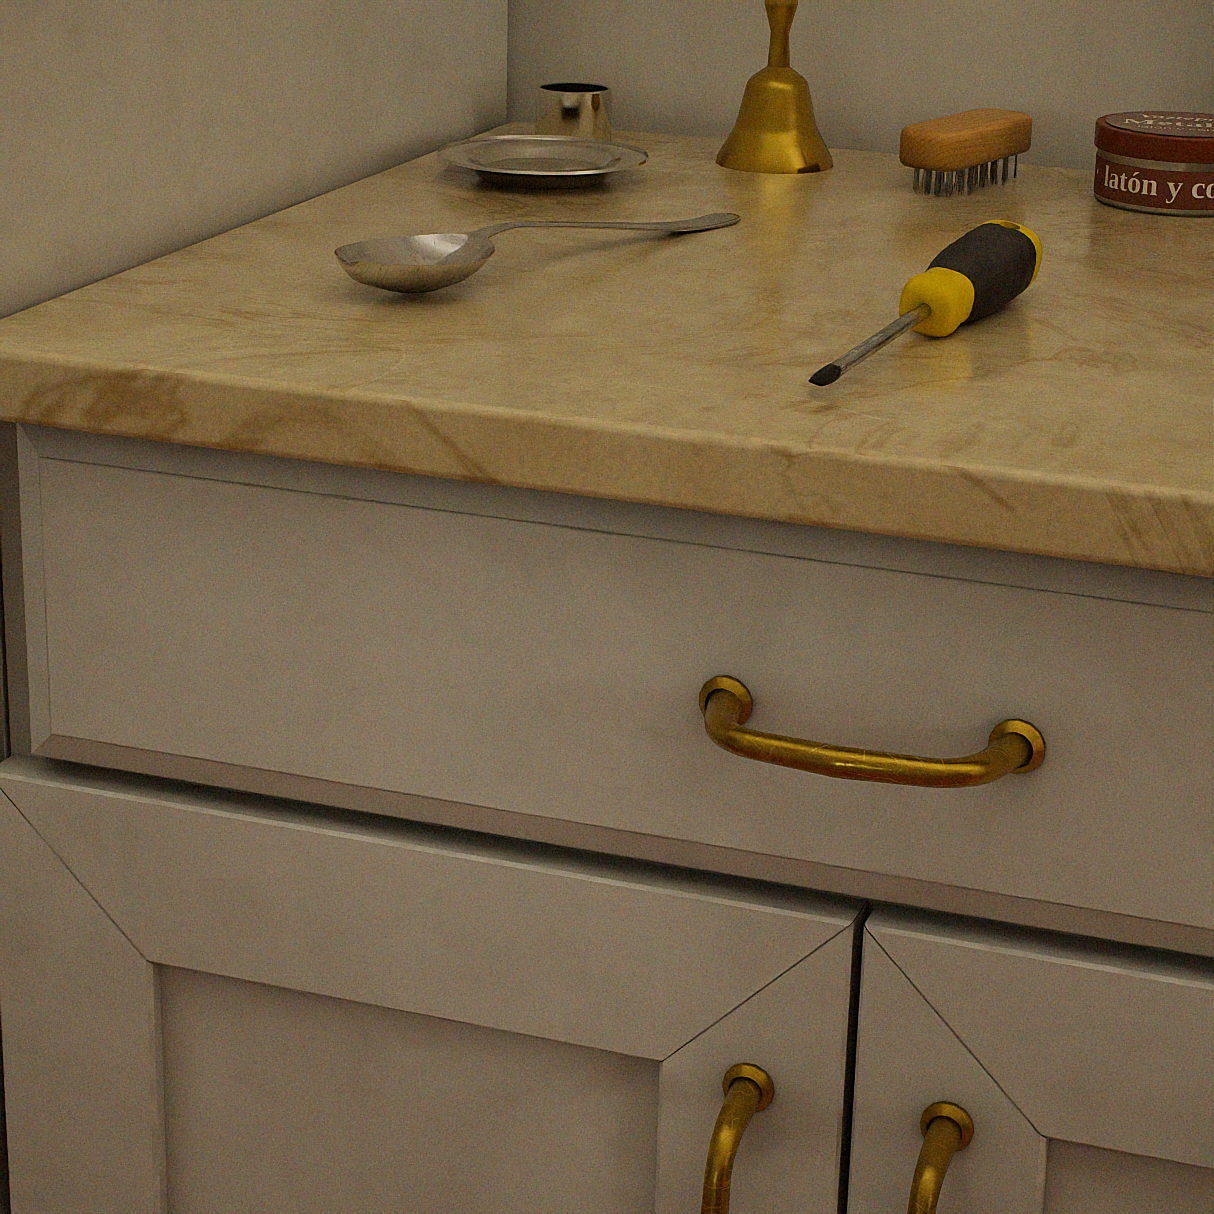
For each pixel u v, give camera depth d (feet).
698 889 3.561
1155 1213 3.483
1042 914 3.399
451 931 3.686
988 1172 3.517
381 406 3.423
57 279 3.899
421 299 3.912
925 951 3.455
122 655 3.735
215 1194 3.987
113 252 4.035
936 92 5.121
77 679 3.771
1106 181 4.675
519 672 3.535
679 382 3.511
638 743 3.507
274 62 4.429
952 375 3.578
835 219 4.523
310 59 4.547
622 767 3.525
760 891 3.560
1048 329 3.831
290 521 3.584
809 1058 3.557
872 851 3.440
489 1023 3.708
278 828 3.731
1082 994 3.400
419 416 3.409
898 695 3.366
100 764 3.824
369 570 3.566
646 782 3.519
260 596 3.633
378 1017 3.799
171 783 3.846
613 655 3.482
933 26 5.087
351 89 4.707
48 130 3.825
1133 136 4.598
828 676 3.390
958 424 3.354
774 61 4.918
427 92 5.004
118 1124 3.976
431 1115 3.817
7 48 3.702
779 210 4.583
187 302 3.860
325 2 4.571
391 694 3.609
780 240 4.354
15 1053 4.002
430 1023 3.772
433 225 4.400
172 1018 3.920
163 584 3.679
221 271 4.051
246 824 3.747
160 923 3.845
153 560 3.673
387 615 3.576
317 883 3.736
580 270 4.115
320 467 3.563
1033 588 3.271
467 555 3.511
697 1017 3.596
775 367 3.595
